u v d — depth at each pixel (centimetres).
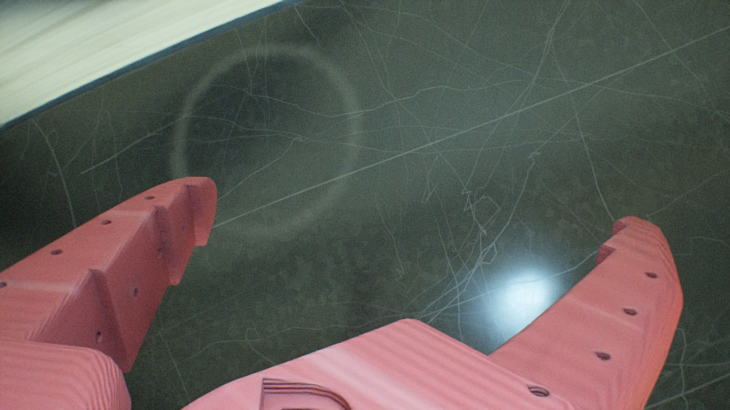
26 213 20.1
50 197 20.0
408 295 16.9
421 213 17.3
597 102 16.9
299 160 18.3
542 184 16.8
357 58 18.6
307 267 17.7
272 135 18.7
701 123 16.2
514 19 17.9
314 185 18.1
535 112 17.2
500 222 16.8
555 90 17.2
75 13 17.2
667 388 15.0
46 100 21.0
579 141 16.8
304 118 18.6
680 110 16.4
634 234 8.7
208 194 10.9
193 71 19.7
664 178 16.1
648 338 6.5
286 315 17.5
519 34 17.8
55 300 6.9
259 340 17.5
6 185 20.5
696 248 15.6
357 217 17.7
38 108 21.3
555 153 16.9
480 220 16.9
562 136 16.9
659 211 16.0
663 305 7.1
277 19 19.5
